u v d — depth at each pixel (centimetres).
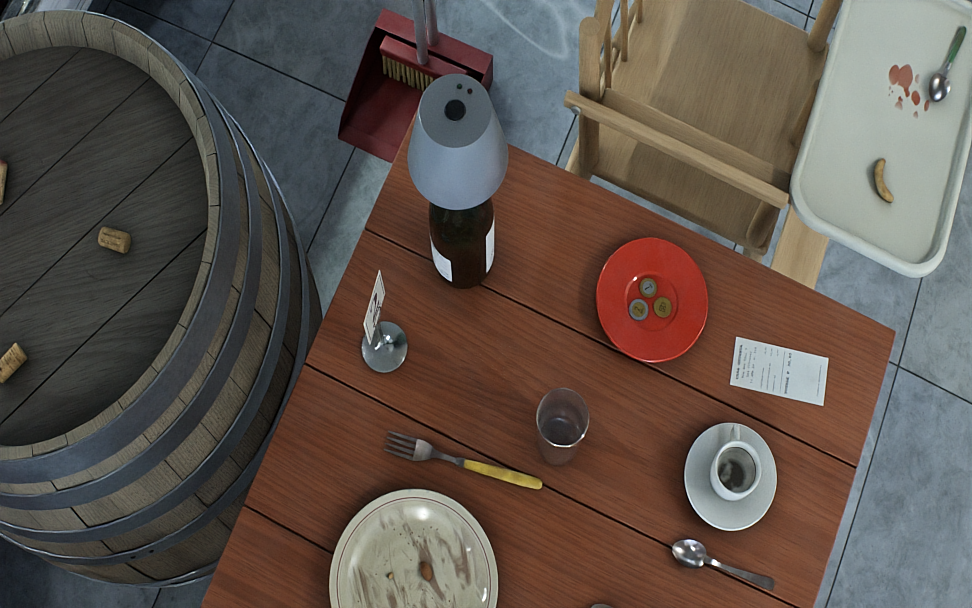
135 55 153.3
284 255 164.9
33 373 142.8
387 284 156.4
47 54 156.0
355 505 148.2
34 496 142.5
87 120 152.8
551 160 244.3
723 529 144.5
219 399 151.2
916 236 156.2
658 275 155.3
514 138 245.9
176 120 152.4
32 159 151.4
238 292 149.8
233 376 152.4
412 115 247.6
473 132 121.1
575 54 251.3
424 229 158.5
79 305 145.3
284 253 165.0
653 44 187.4
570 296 155.5
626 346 151.6
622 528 146.7
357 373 153.1
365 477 149.2
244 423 159.0
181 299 145.3
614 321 152.9
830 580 218.4
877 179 157.5
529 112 247.5
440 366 153.1
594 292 155.6
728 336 153.5
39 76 155.0
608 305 153.5
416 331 154.5
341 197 242.8
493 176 127.5
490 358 153.3
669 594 144.1
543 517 147.3
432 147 121.7
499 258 157.2
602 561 145.5
